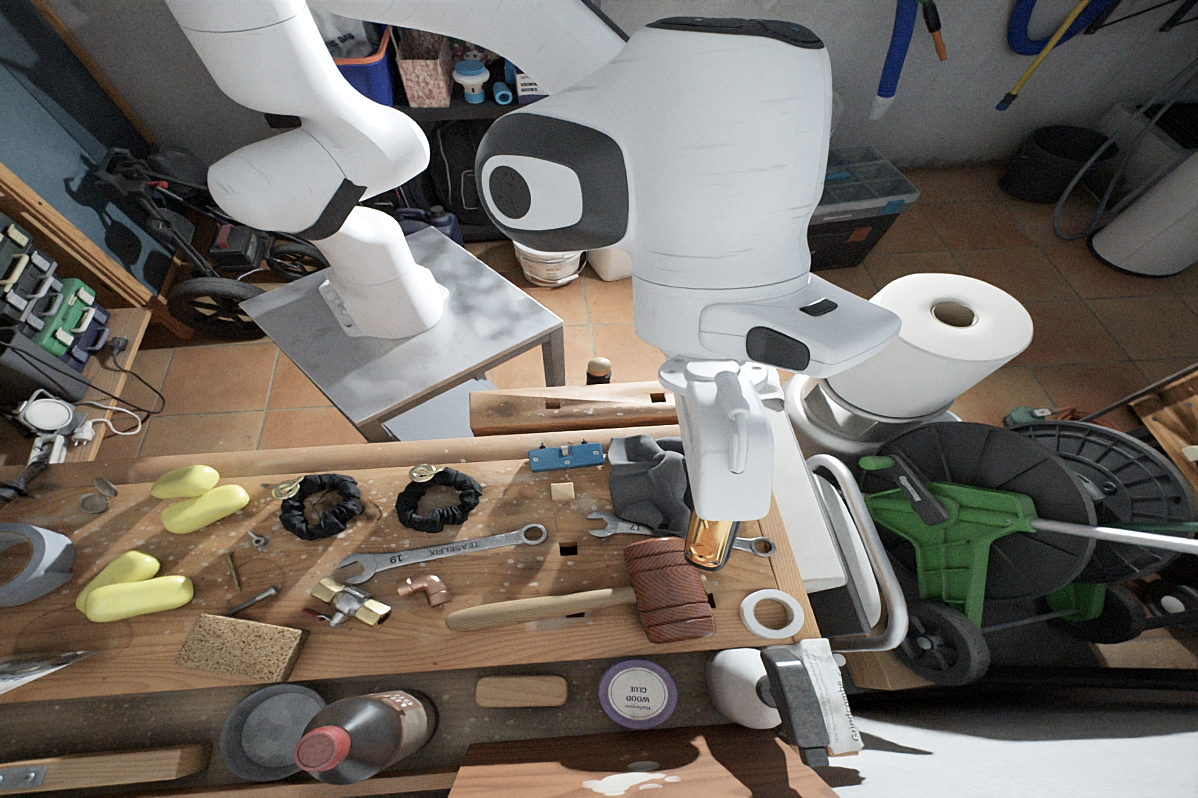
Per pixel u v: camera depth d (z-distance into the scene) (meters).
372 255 0.800
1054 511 0.890
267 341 1.950
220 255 1.827
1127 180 2.215
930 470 1.065
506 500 0.743
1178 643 1.417
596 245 0.306
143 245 1.963
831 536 0.844
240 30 0.514
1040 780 0.550
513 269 2.136
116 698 0.659
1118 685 0.934
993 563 0.969
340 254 0.788
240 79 0.556
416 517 0.706
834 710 0.602
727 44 0.222
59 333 1.505
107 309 1.758
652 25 0.239
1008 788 0.526
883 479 1.145
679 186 0.257
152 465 0.773
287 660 0.615
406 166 0.718
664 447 0.759
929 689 1.362
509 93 1.641
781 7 1.815
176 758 0.577
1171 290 2.070
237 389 1.842
